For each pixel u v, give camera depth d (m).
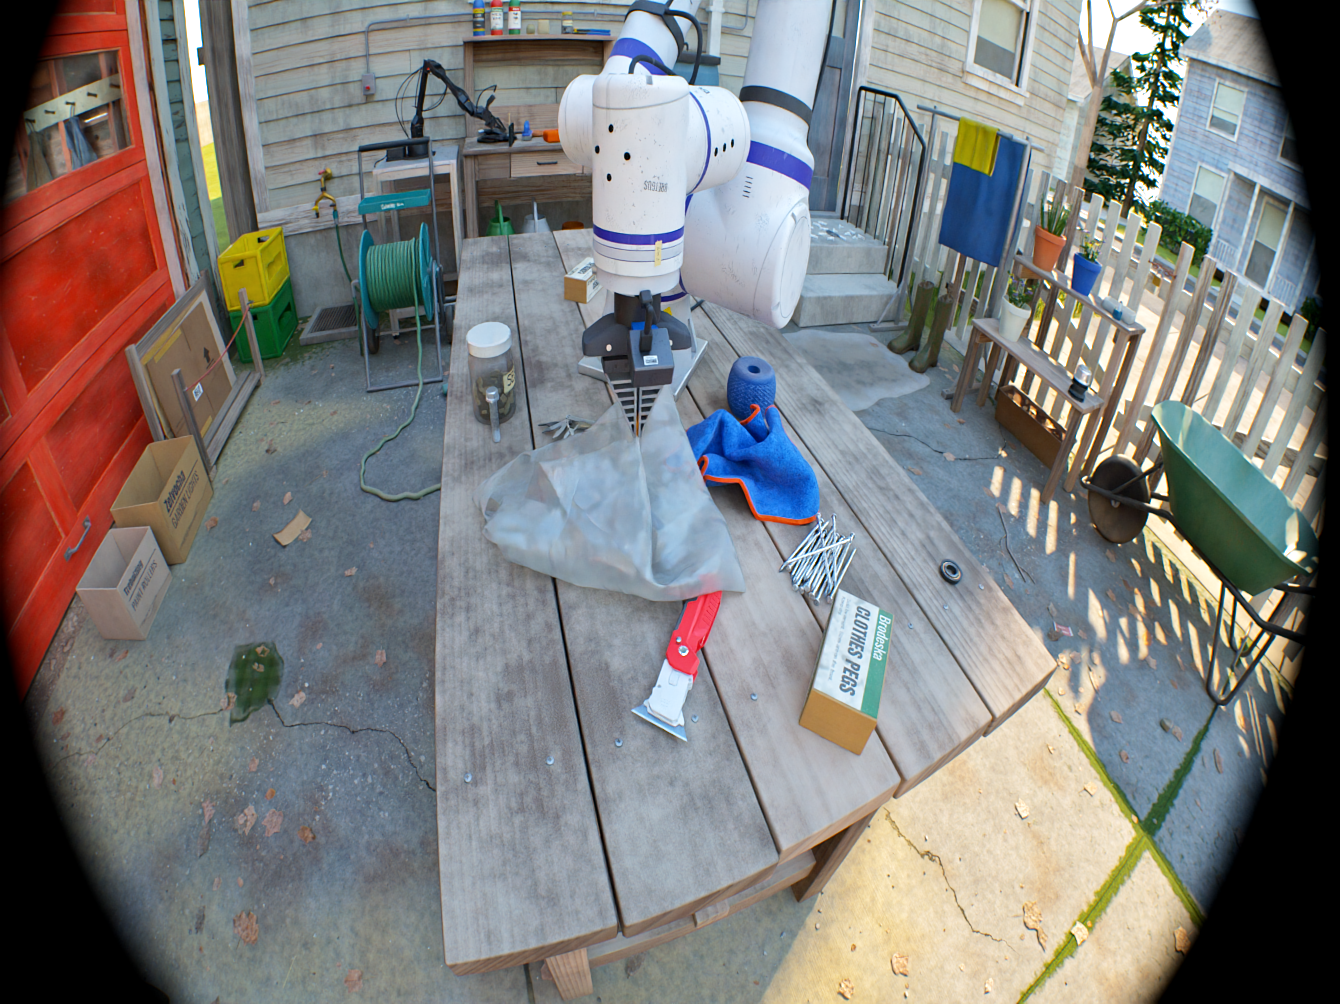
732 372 0.843
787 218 0.682
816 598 0.572
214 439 1.886
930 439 2.395
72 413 1.259
